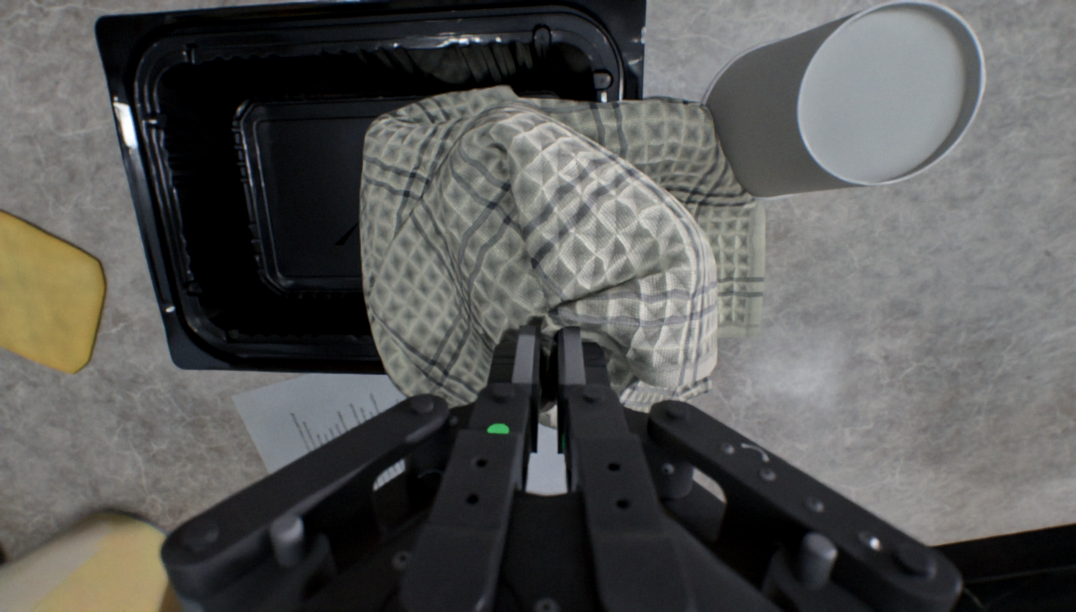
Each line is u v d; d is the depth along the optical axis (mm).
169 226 248
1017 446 275
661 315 153
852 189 248
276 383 315
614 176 154
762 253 259
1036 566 1263
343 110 264
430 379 235
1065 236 244
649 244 156
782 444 290
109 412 336
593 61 208
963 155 239
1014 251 248
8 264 308
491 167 165
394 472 324
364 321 267
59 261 303
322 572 91
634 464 95
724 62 239
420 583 70
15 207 301
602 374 142
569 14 203
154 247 249
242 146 274
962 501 288
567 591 78
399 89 253
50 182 294
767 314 270
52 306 312
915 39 152
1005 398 269
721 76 239
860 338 268
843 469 290
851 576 84
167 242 252
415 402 119
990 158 238
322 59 223
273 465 333
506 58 221
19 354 325
